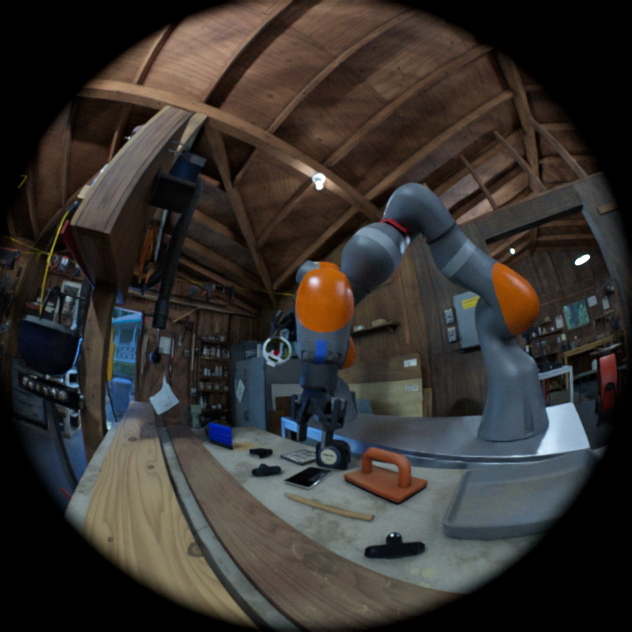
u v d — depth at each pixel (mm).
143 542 79
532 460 203
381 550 120
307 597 62
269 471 377
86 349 445
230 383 3531
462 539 105
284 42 695
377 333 2229
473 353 1448
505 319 428
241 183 1880
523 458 223
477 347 1430
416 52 724
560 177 1364
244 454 503
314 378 408
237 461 443
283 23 519
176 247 993
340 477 368
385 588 63
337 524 200
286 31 597
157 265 3224
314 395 422
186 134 848
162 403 2704
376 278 501
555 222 2282
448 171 1977
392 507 225
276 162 1760
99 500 104
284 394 2486
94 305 493
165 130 435
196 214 2174
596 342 1698
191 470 309
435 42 563
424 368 1764
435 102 1193
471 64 655
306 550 132
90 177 1077
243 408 2700
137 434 426
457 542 104
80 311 597
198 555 95
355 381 1997
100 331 497
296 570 98
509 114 1036
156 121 409
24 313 1016
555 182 1524
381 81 1066
